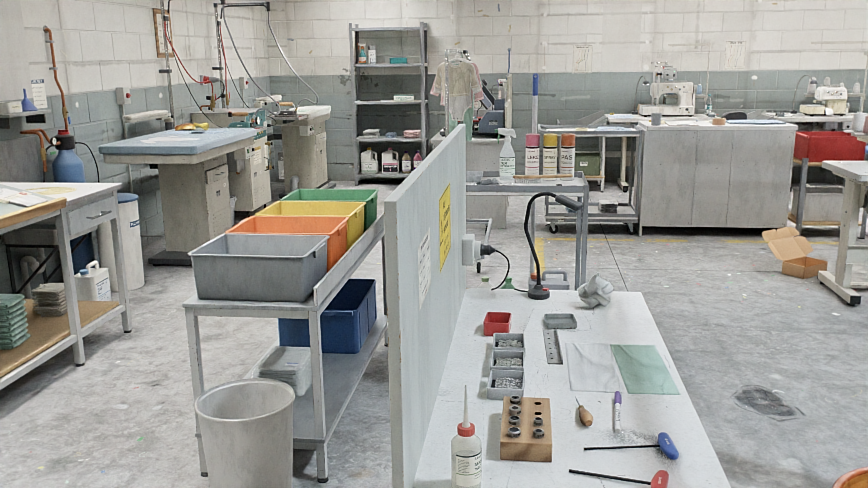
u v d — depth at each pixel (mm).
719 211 5924
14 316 3419
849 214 4340
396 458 1083
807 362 3570
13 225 3153
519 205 7316
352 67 8249
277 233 2787
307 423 2694
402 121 8654
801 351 3700
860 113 4291
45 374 3560
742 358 3627
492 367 1558
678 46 8112
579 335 1789
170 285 4918
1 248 4313
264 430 2264
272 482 2328
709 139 5806
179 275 5140
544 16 8204
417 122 8637
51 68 4708
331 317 3279
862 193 4259
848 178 4361
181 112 6527
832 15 7863
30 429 3033
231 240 2791
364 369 3239
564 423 1367
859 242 5746
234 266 2505
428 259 1319
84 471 2719
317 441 2586
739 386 3326
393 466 1086
